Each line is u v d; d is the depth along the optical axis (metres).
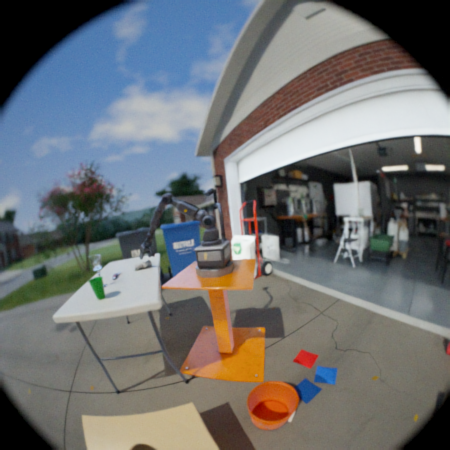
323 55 0.661
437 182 2.194
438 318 0.506
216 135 3.498
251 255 2.518
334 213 6.361
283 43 0.920
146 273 1.026
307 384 0.699
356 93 0.746
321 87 0.989
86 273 4.080
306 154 1.811
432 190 2.592
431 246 2.185
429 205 2.944
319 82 0.969
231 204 3.497
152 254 1.044
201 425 0.389
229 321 1.114
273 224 4.833
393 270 1.838
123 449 0.172
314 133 1.588
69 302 0.572
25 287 3.314
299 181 5.140
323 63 0.755
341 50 0.439
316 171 5.531
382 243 2.093
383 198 2.544
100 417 0.283
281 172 4.399
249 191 4.338
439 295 0.728
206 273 0.929
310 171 5.365
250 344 1.206
